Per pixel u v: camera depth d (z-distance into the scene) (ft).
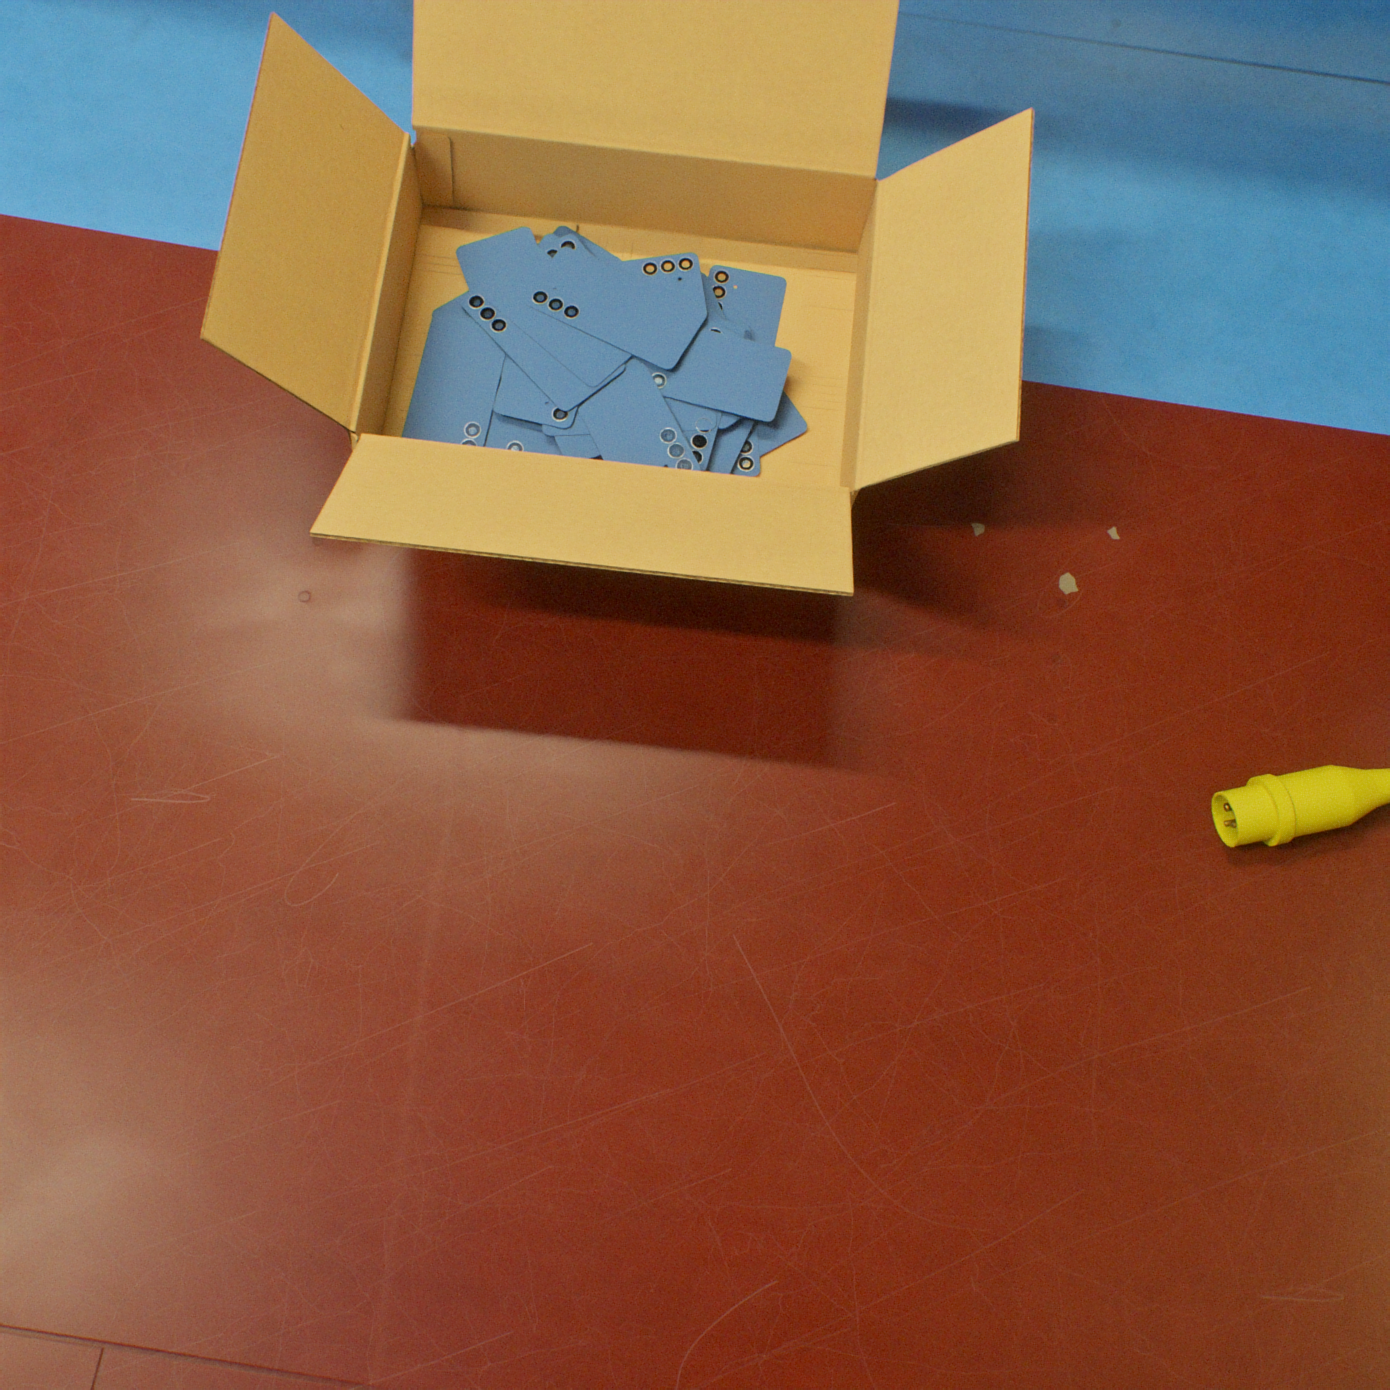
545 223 4.436
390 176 4.051
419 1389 3.502
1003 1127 3.723
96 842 3.862
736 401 4.185
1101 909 3.897
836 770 3.986
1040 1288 3.614
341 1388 3.497
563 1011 3.771
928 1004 3.807
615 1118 3.697
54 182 4.448
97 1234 3.580
